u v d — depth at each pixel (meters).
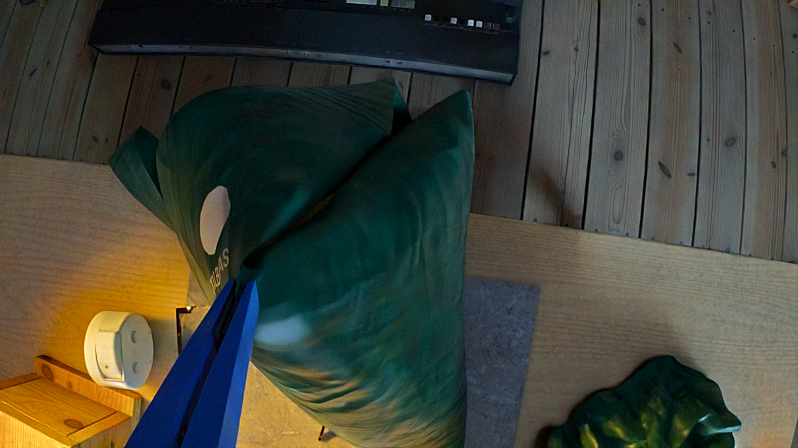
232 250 0.207
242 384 0.159
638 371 0.508
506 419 0.506
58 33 1.230
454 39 1.104
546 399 0.509
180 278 0.522
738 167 1.174
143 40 1.121
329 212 0.233
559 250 0.516
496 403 0.507
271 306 0.201
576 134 1.185
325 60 1.185
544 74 1.193
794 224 1.164
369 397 0.281
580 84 1.191
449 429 0.402
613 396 0.494
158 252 0.524
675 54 1.191
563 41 1.197
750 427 0.502
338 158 0.267
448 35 1.105
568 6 1.201
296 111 0.272
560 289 0.514
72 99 1.217
